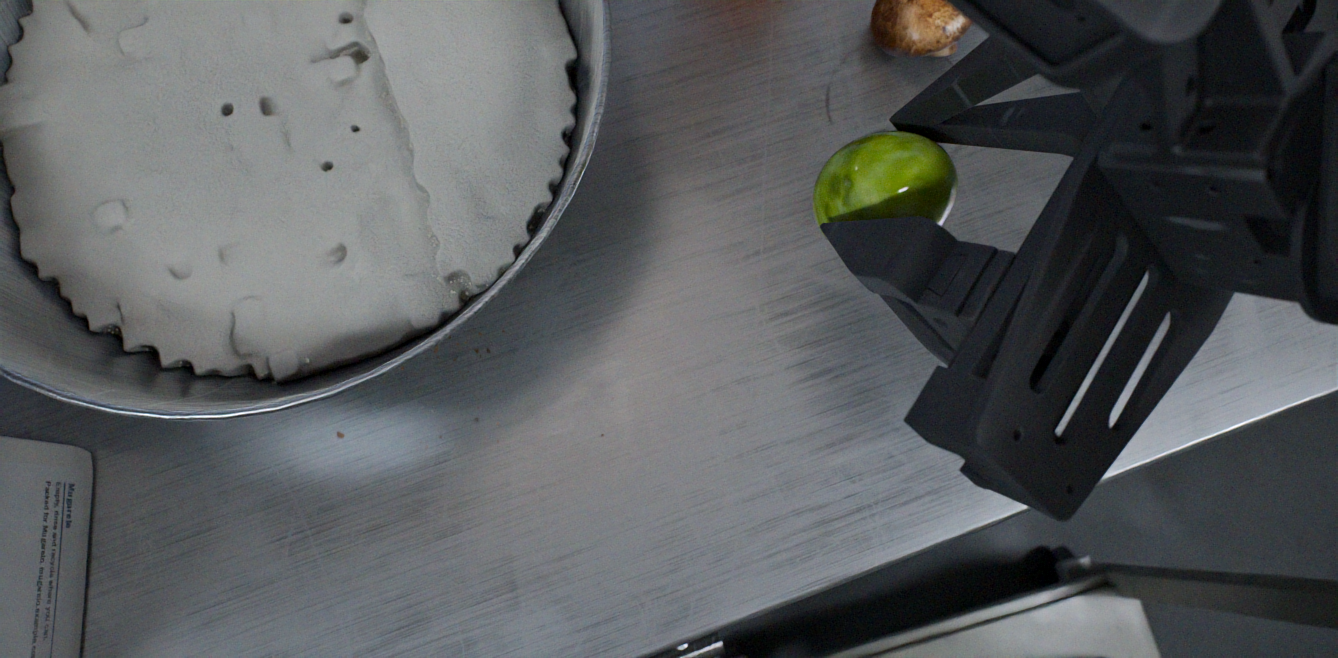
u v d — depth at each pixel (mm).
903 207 293
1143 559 1293
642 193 442
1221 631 1275
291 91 384
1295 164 175
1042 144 284
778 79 456
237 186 373
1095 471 218
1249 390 428
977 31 464
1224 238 194
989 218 443
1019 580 1283
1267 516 1309
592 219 439
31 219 369
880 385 425
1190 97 175
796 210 442
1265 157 168
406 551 405
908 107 306
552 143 372
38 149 376
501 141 372
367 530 406
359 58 391
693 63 457
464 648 397
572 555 406
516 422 418
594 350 425
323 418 416
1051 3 152
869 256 251
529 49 380
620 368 424
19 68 382
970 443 201
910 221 243
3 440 354
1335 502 1316
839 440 419
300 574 402
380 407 418
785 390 424
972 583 1281
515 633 399
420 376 421
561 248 435
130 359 356
